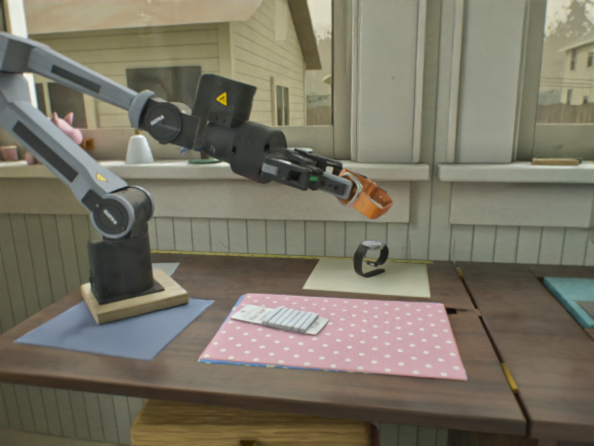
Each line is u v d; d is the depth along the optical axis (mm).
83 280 1085
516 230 881
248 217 953
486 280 762
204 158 924
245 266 853
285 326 596
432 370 500
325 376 495
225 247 998
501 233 887
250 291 734
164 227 1012
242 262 876
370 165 841
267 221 966
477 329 593
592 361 511
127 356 541
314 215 927
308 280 776
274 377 494
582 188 825
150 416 622
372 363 516
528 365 507
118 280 664
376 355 533
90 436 1205
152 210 703
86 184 630
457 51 795
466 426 427
